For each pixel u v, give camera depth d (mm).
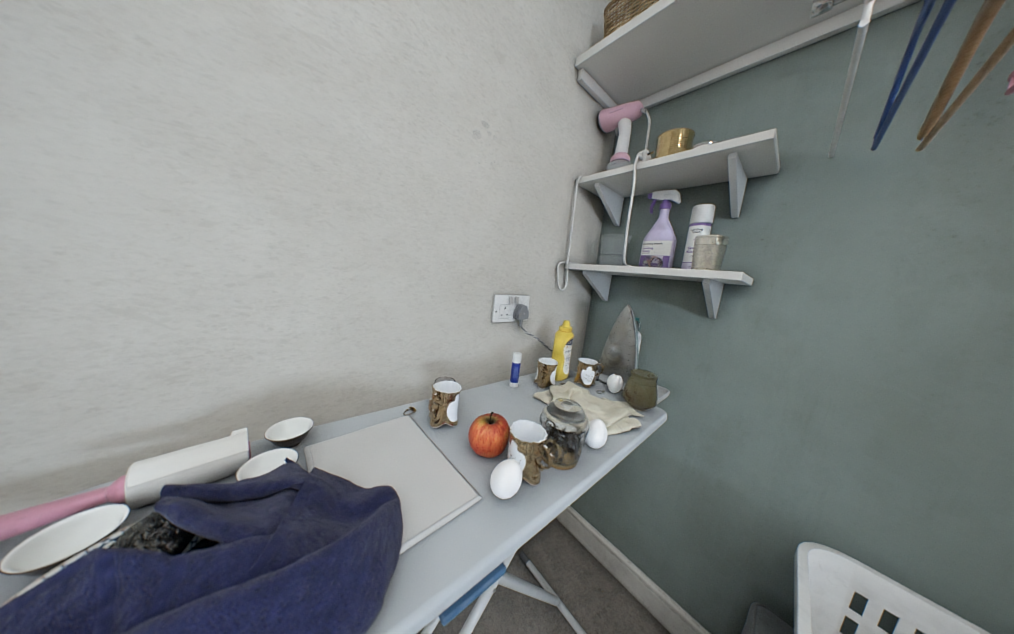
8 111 255
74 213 292
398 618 213
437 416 481
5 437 289
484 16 565
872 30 514
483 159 637
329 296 483
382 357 571
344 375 527
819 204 582
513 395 656
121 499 261
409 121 512
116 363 334
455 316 674
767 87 643
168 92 319
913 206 486
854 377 548
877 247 521
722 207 726
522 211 751
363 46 439
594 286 940
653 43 662
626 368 778
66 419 315
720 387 739
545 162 772
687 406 807
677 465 830
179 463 288
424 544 276
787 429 631
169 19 307
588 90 819
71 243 295
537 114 717
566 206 871
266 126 384
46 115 269
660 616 858
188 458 295
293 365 466
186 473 289
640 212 910
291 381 469
